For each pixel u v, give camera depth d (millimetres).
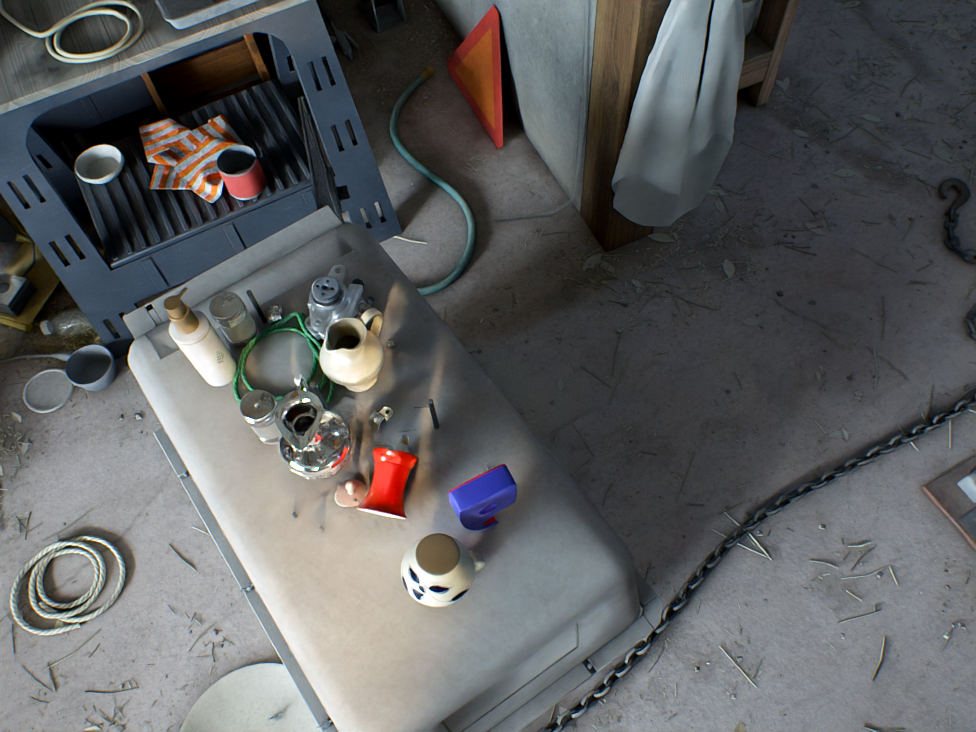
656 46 1546
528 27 2022
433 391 1307
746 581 1750
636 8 1508
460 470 1242
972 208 2156
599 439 1920
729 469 1867
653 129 1713
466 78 2405
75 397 2057
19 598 1829
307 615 1157
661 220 2094
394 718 1090
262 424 1214
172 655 1751
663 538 1804
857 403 1923
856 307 2041
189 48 1728
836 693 1639
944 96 2339
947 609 1700
